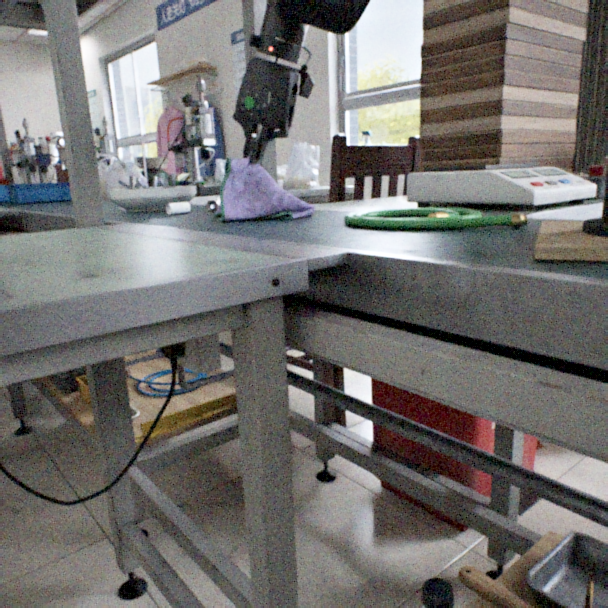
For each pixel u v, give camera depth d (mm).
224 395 1438
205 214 1155
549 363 435
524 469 655
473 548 1183
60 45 960
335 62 3968
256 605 611
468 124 1240
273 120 926
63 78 973
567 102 1345
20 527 1322
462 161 1275
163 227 886
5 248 699
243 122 961
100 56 7150
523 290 401
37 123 8226
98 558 1202
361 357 500
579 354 377
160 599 1077
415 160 1750
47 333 370
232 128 5070
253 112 935
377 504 1352
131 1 6152
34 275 485
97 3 3082
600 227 481
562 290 378
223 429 1357
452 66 1244
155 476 1522
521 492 1279
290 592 600
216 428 1363
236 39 4737
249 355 513
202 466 1564
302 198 2460
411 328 545
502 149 1197
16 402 1781
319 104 4095
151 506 1079
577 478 1426
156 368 1759
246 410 539
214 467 1556
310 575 1124
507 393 386
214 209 1218
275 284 487
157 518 1064
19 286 436
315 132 4191
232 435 1377
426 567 1133
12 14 3369
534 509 1306
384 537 1230
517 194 894
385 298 513
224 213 940
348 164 1546
